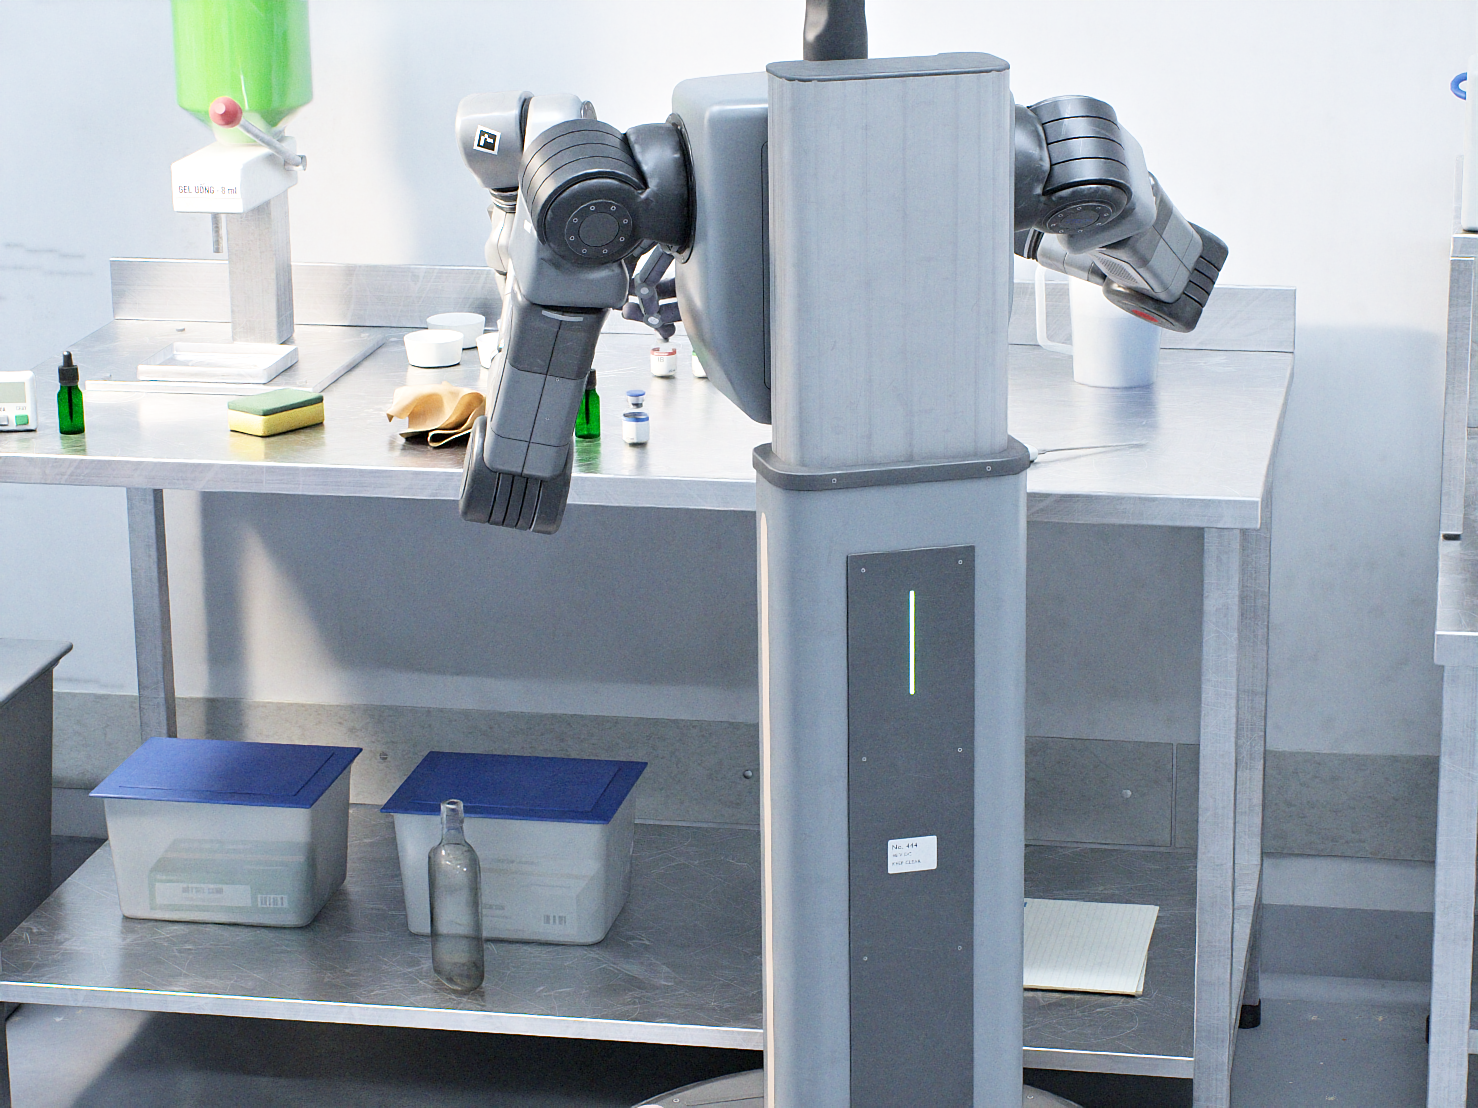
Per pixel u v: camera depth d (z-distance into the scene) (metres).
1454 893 3.721
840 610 3.277
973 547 3.291
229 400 4.279
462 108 3.821
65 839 5.029
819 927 3.354
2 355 4.856
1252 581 4.480
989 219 3.234
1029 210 3.438
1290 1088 4.459
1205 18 4.436
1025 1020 4.112
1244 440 4.027
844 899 3.352
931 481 3.267
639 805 4.848
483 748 4.869
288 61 4.367
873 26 4.516
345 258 4.728
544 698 4.840
